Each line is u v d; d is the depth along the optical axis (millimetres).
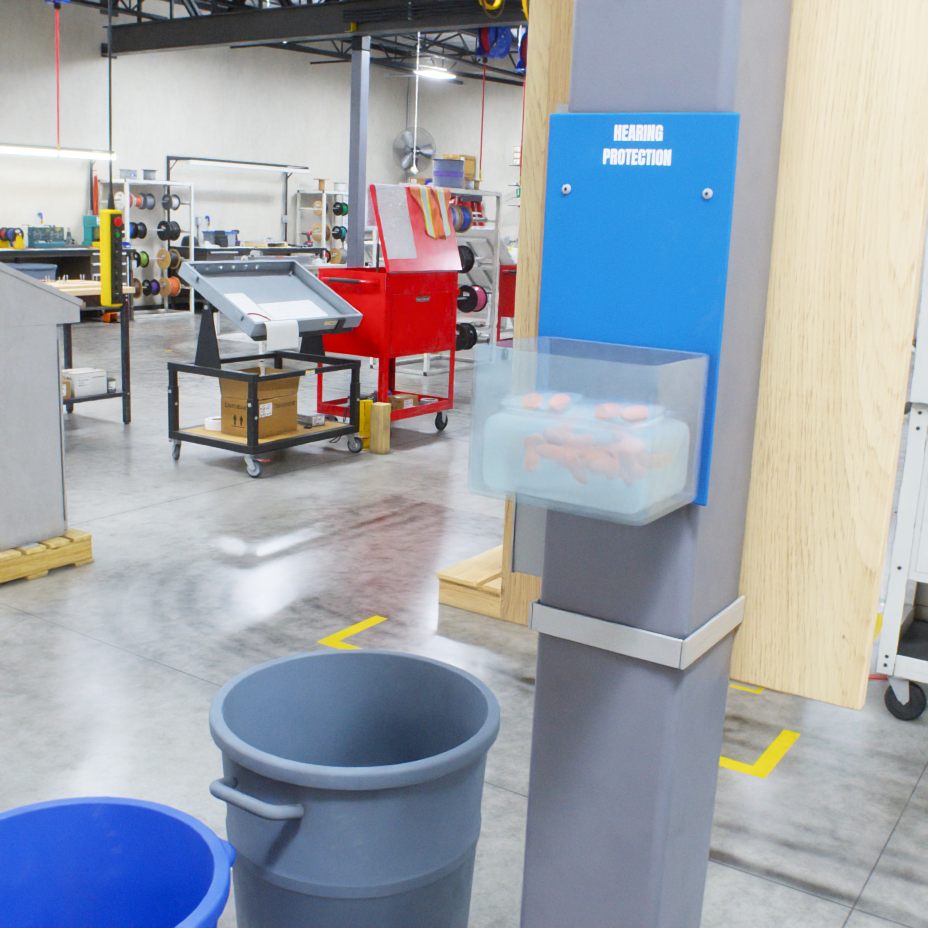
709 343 834
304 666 1998
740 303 883
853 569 948
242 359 6535
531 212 1062
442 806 1681
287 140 16471
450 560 4624
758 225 892
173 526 4928
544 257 899
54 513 4269
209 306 5853
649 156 835
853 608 953
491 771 2863
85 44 13208
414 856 1672
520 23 10169
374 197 6525
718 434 886
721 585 954
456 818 1717
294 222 16895
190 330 12795
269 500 5445
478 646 3706
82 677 3306
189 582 4202
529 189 1059
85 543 4347
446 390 9140
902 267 885
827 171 904
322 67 16848
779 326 949
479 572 4087
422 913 1715
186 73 14623
